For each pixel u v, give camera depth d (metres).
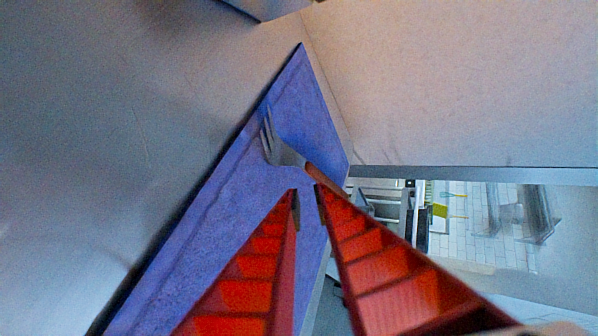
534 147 0.301
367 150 0.407
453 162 0.370
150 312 0.107
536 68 0.223
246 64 0.163
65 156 0.085
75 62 0.087
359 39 0.247
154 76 0.111
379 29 0.233
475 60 0.232
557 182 0.341
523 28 0.199
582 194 2.237
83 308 0.090
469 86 0.257
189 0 0.125
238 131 0.156
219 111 0.144
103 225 0.095
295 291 0.220
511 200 2.444
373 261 0.052
